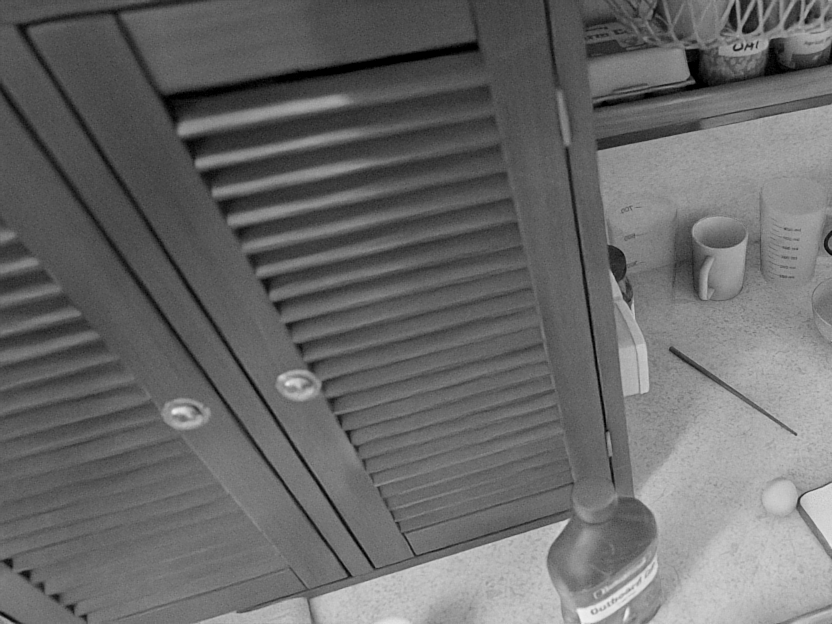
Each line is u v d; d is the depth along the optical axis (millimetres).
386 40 464
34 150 438
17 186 449
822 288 1087
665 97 852
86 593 721
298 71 700
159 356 565
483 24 477
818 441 990
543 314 668
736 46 863
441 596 854
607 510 645
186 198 489
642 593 775
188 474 667
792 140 1114
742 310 1137
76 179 458
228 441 646
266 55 447
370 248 562
